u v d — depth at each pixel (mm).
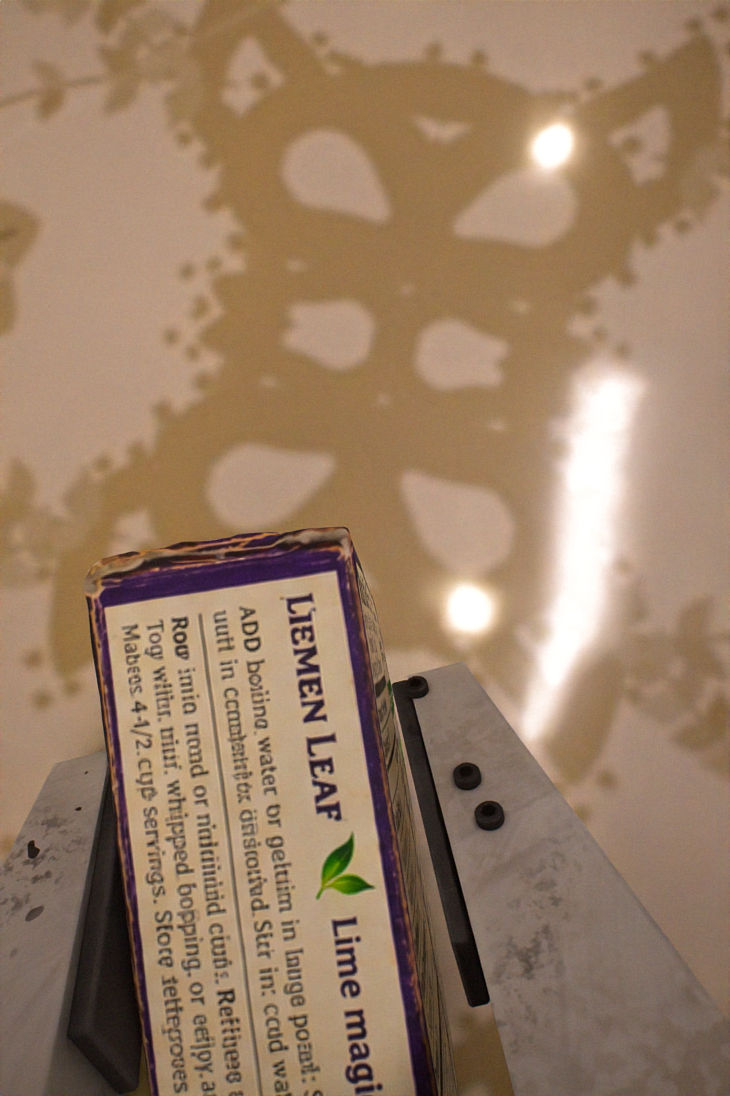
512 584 153
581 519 154
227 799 80
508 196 161
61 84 167
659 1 165
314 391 158
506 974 63
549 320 158
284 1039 77
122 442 158
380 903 78
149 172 164
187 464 157
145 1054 77
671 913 146
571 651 151
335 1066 76
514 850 72
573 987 62
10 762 152
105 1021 72
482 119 163
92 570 83
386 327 159
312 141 164
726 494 154
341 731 80
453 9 166
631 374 157
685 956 145
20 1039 67
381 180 163
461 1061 144
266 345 159
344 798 79
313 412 158
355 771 79
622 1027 59
